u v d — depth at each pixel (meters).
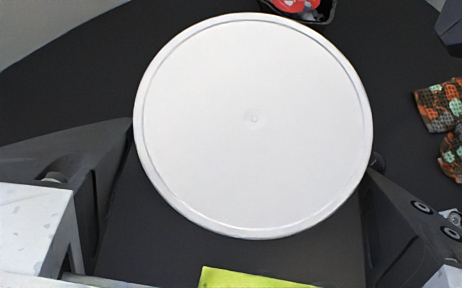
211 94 0.111
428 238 0.093
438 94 0.477
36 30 0.573
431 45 0.527
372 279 0.110
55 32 0.601
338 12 0.560
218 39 0.106
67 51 0.598
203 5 0.591
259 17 0.102
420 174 0.476
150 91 0.114
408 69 0.518
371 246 0.115
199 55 0.109
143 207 0.510
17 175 0.080
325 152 0.110
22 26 0.549
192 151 0.116
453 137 0.462
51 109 0.569
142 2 0.610
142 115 0.115
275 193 0.115
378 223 0.110
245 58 0.107
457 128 0.458
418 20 0.544
